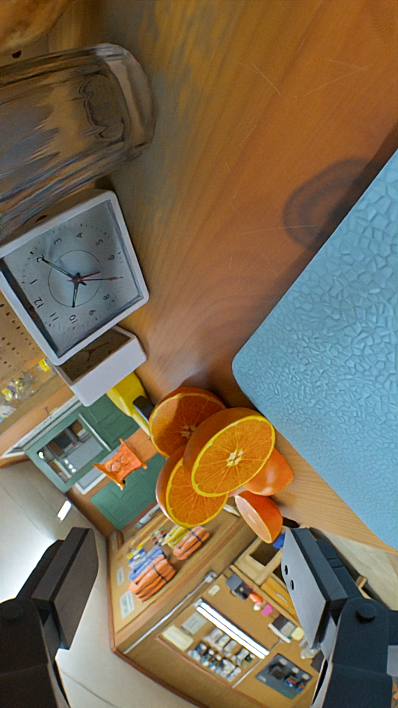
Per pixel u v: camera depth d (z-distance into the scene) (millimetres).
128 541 5004
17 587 2039
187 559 3143
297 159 81
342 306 102
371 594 3011
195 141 103
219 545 3034
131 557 3870
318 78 58
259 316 148
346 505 206
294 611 2406
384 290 85
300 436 185
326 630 62
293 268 113
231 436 192
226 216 120
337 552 2886
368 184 71
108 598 3414
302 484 243
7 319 344
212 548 3070
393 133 56
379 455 135
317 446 177
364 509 180
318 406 151
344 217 83
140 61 89
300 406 164
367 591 3047
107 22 81
